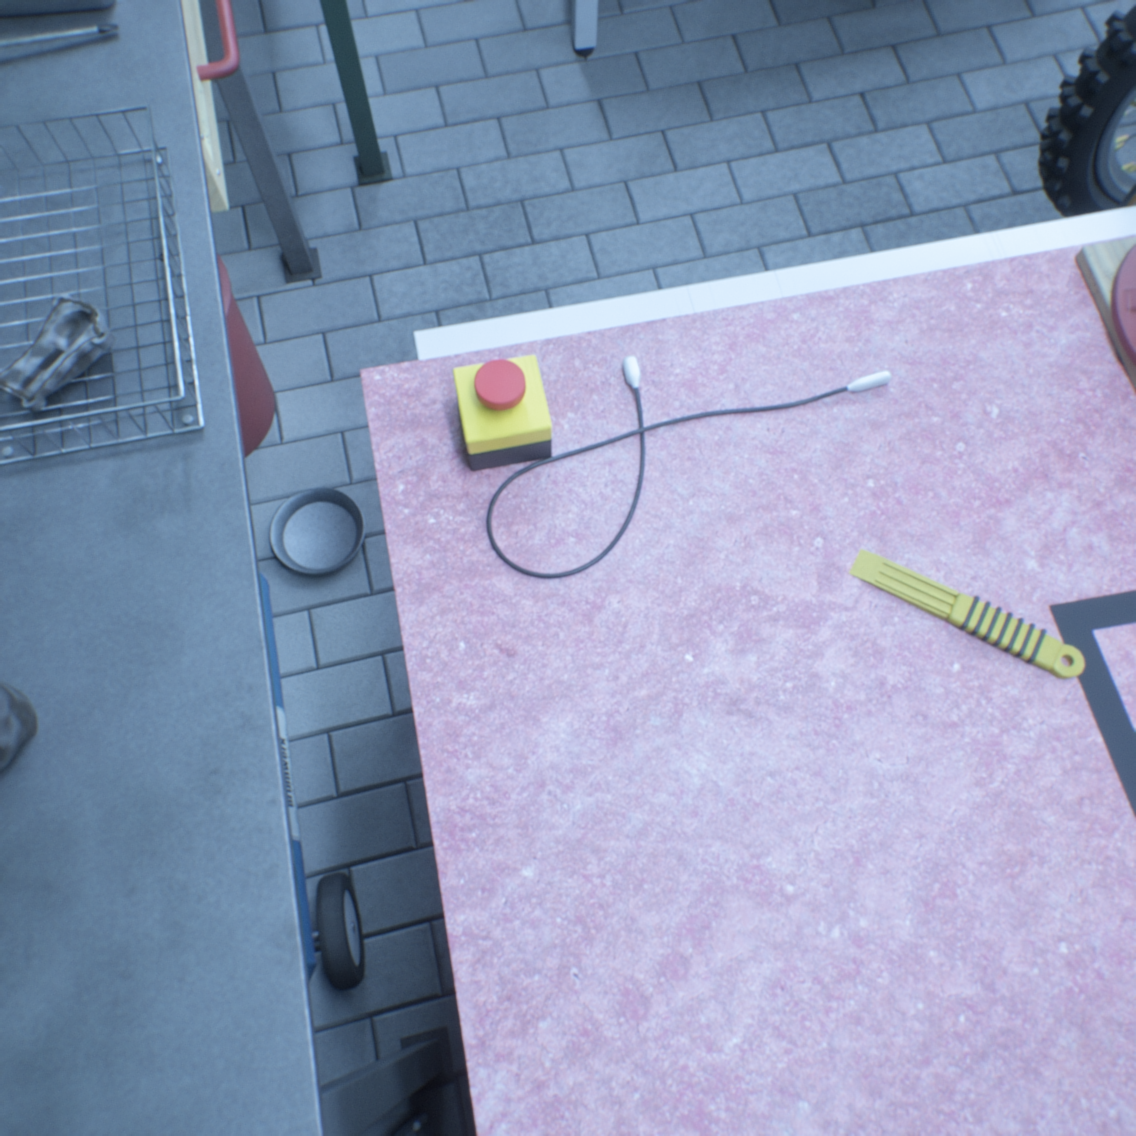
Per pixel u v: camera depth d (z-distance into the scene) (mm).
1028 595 850
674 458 889
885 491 882
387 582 1710
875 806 787
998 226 1990
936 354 931
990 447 898
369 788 1594
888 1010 737
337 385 1842
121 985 676
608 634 832
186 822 713
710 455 891
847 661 827
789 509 874
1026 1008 739
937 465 891
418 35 2137
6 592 769
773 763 797
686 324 938
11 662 751
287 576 1711
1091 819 787
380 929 1518
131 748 730
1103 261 949
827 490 881
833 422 904
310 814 1575
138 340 848
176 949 684
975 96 2104
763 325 939
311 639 1676
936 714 813
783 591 847
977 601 834
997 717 813
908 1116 714
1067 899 766
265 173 1682
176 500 798
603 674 820
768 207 1998
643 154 2039
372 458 1791
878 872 770
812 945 751
